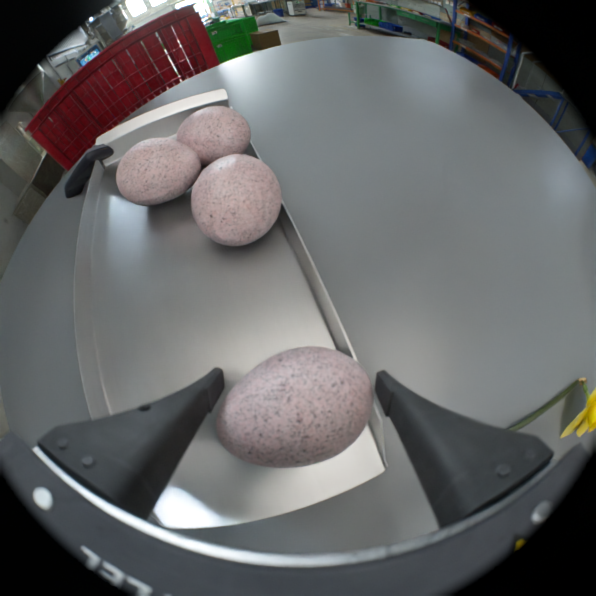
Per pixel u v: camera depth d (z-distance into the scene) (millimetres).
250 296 160
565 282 126
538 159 168
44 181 703
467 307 145
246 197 122
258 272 166
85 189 263
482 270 149
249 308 157
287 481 120
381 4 1341
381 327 152
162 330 147
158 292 156
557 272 131
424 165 181
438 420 60
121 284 156
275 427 82
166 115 192
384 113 208
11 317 242
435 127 195
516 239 149
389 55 269
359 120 207
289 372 95
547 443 88
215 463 121
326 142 201
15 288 261
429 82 229
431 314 148
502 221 156
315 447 82
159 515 98
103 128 435
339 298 161
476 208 163
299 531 116
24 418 175
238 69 294
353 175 186
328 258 169
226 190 120
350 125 206
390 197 176
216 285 161
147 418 60
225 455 123
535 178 161
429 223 166
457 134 189
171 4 4705
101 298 151
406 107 209
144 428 55
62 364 183
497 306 140
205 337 148
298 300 161
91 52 521
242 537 117
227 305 157
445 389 133
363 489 122
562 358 110
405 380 140
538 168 164
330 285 164
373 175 184
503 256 148
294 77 254
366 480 121
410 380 139
